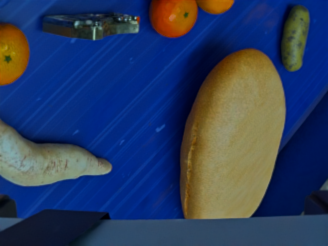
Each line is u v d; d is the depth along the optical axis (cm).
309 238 5.9
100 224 6.8
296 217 6.9
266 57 57.9
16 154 44.0
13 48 40.2
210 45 61.5
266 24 67.1
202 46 60.6
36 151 46.2
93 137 54.5
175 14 50.5
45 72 48.0
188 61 60.0
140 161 60.3
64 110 50.9
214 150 56.0
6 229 5.9
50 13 46.2
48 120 50.1
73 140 52.9
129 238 6.1
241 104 55.0
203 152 56.3
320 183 72.7
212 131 55.1
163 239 6.1
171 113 61.0
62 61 48.9
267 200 75.2
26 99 47.6
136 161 59.9
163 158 62.7
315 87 80.7
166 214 66.7
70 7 47.3
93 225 6.7
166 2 50.2
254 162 61.1
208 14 59.5
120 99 55.2
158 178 63.4
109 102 54.4
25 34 45.2
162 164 63.0
